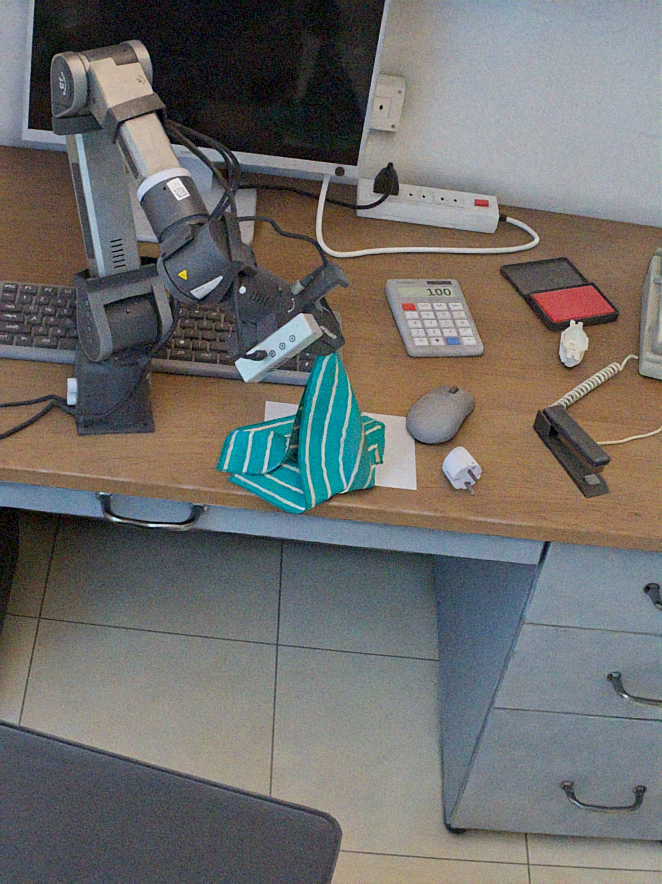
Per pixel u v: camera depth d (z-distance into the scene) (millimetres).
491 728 2017
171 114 1943
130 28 1868
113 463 1681
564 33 2031
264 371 1509
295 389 1823
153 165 1479
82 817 1650
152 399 1772
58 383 1770
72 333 1810
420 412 1772
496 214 2131
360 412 1799
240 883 1624
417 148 2159
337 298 1976
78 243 1989
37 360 1791
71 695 2357
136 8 1851
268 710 2394
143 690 2387
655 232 2222
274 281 1519
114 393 1693
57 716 2321
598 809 2075
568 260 2111
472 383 1882
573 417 1860
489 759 2064
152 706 2365
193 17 1860
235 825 1680
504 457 1784
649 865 2261
